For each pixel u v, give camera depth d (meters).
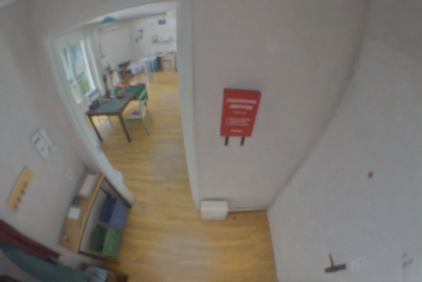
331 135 0.802
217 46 0.585
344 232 0.566
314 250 0.778
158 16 4.600
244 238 1.564
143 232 1.518
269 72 0.665
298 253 0.957
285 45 0.566
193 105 0.793
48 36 0.364
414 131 0.228
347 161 0.652
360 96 0.541
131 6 0.439
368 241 0.377
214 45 0.582
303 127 0.903
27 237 0.289
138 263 1.224
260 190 1.465
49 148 0.694
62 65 0.589
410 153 0.249
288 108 0.806
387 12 0.190
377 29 0.308
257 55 0.610
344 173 0.667
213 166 1.160
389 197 0.334
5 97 0.245
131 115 2.528
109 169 1.287
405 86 0.248
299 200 1.119
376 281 0.202
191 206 1.851
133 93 2.594
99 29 3.102
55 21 0.328
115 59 4.495
